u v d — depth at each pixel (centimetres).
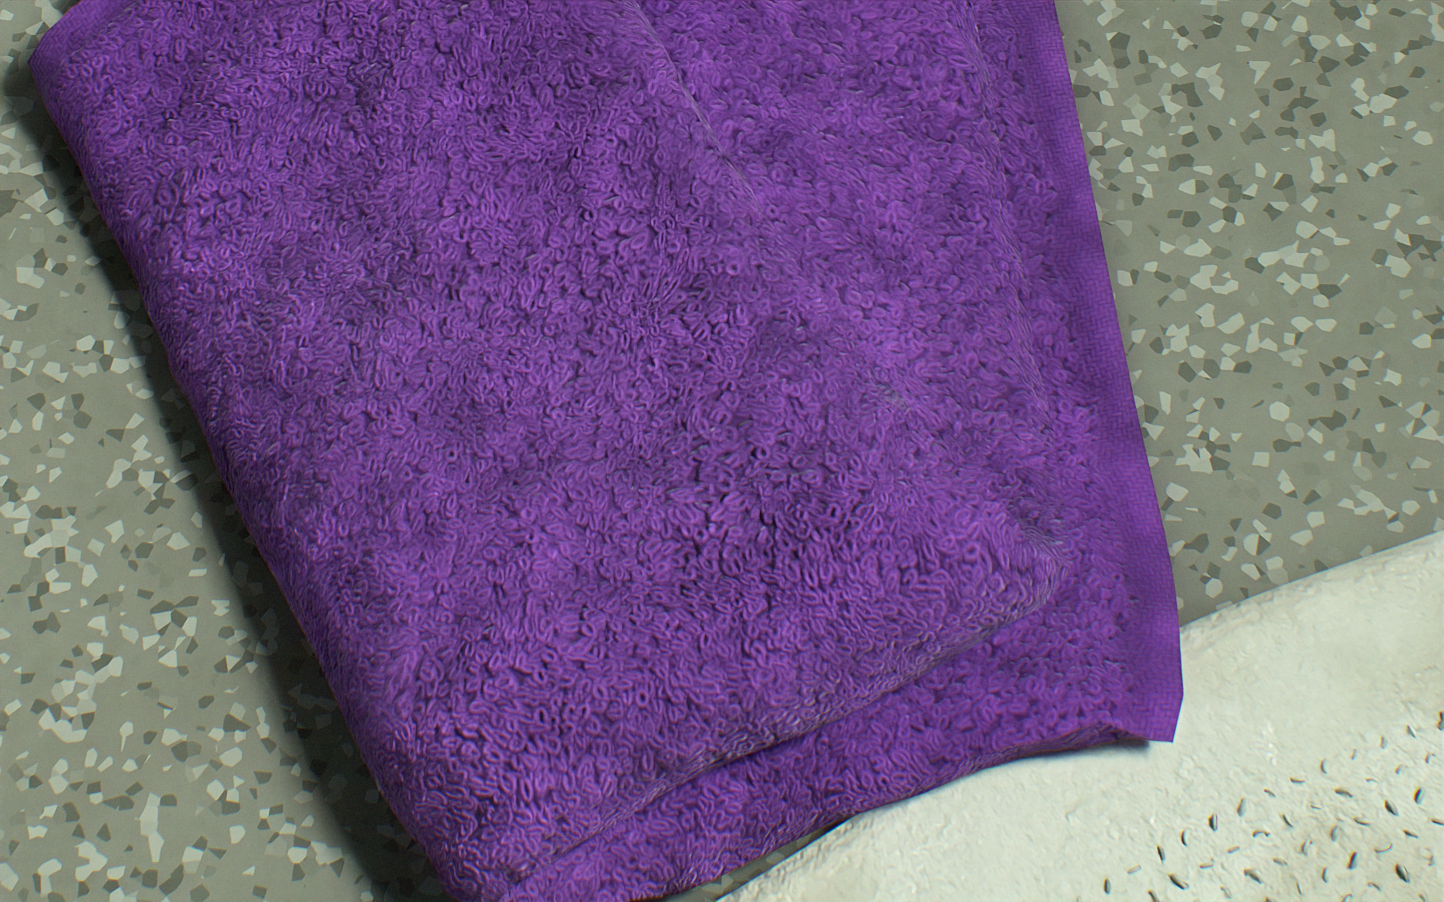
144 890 52.3
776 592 49.5
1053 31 57.6
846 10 57.1
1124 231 56.1
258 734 53.3
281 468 53.0
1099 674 51.0
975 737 50.5
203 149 55.9
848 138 55.7
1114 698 50.7
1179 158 56.7
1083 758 51.5
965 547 49.3
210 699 53.6
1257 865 50.6
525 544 50.8
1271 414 54.4
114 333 56.8
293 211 55.0
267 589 54.4
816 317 51.9
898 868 50.9
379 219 54.4
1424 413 54.2
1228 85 57.3
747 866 51.7
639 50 54.4
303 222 54.8
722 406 51.4
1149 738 50.8
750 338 51.8
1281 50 57.5
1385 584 52.4
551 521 51.0
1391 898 50.2
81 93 57.1
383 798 52.6
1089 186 56.1
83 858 52.6
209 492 55.3
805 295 52.2
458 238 53.7
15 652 54.3
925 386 53.3
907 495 49.7
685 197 53.2
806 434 50.7
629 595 50.0
